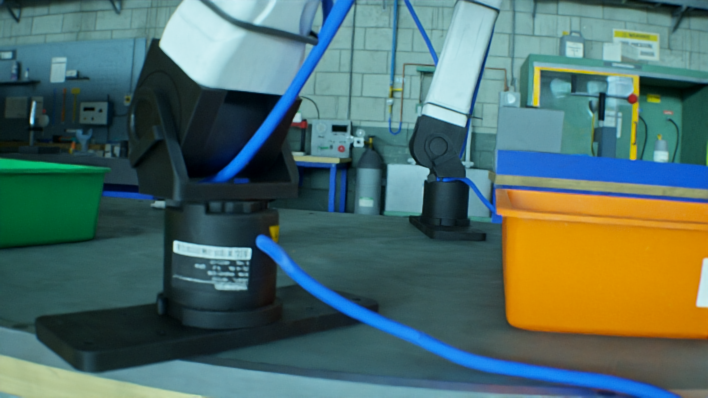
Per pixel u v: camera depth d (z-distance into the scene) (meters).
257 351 0.332
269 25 0.319
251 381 0.299
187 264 0.332
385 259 0.648
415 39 5.473
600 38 5.239
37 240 0.582
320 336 0.368
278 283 0.506
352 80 5.575
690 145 4.922
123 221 0.820
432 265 0.626
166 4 5.774
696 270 0.366
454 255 0.696
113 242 0.647
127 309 0.350
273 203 5.749
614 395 0.278
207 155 0.342
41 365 0.319
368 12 5.513
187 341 0.307
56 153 3.234
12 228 0.555
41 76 6.001
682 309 0.371
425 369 0.318
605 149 2.760
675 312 0.372
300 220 0.953
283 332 0.352
